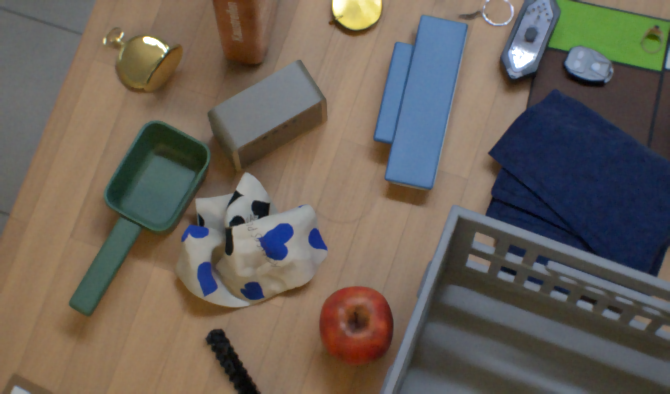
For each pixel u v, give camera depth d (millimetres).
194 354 1509
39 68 2494
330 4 1598
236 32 1494
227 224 1477
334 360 1506
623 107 1566
